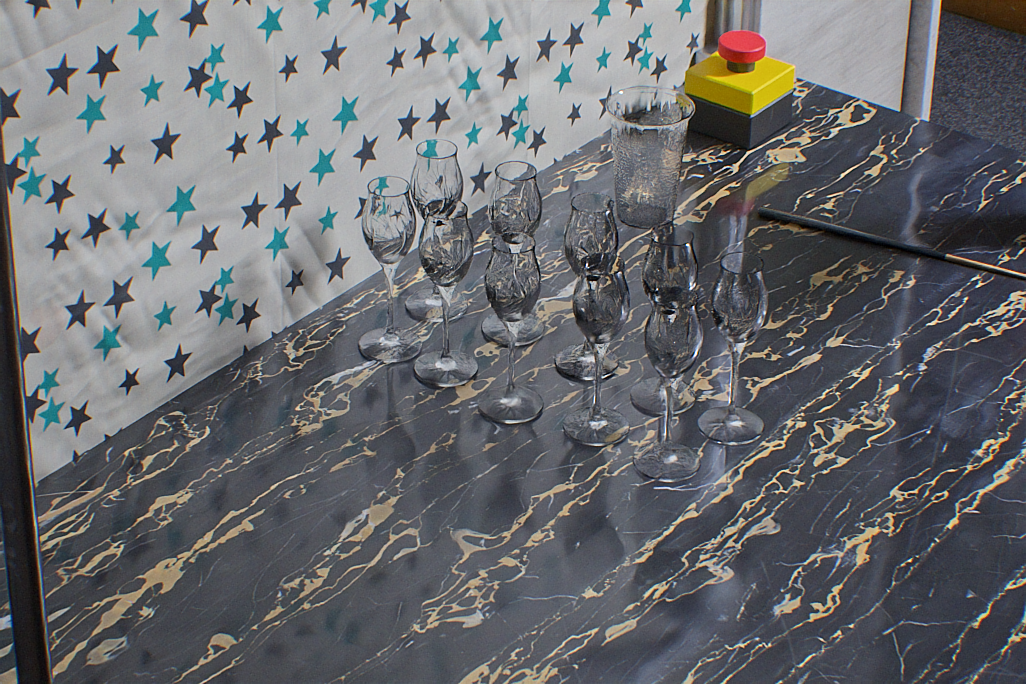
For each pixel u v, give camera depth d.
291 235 1.998
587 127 2.283
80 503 1.837
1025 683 1.686
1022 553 1.803
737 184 2.233
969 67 4.263
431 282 2.092
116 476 1.864
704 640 1.719
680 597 1.757
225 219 1.929
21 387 1.275
